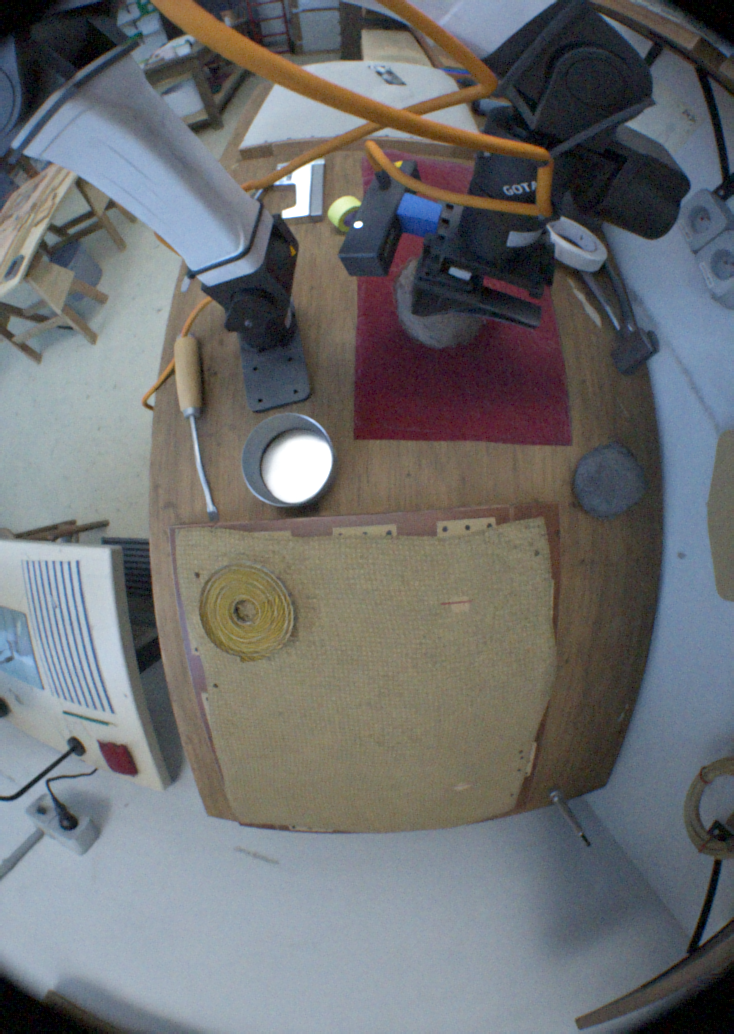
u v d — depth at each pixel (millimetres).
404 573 322
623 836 272
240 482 356
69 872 170
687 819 146
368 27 548
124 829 327
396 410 354
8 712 434
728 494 224
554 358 354
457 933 194
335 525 326
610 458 312
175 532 326
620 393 356
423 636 322
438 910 245
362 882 314
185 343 328
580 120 54
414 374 354
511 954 132
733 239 125
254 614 323
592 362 356
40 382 1206
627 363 330
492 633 320
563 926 152
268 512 356
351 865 352
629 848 243
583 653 356
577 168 91
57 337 1206
